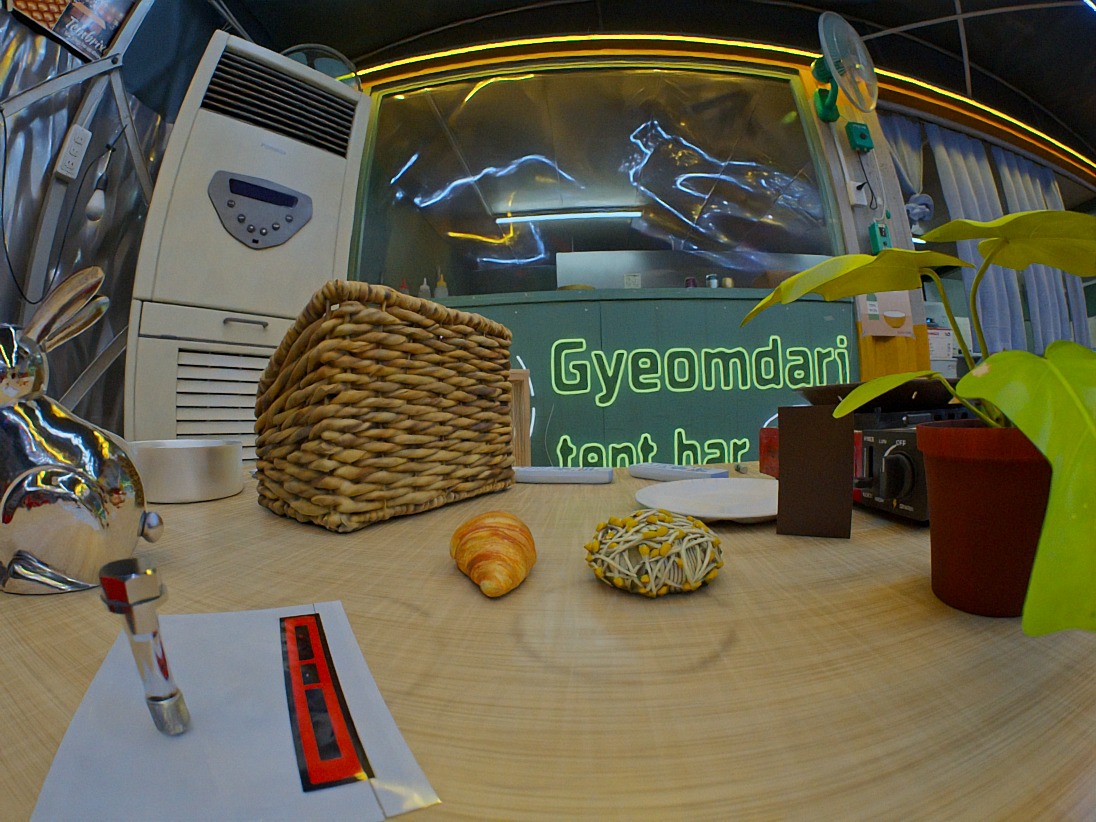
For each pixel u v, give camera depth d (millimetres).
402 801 87
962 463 156
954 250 3372
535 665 175
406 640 193
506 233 3795
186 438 782
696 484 570
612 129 2250
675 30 1619
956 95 1427
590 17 1664
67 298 164
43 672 73
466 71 1705
